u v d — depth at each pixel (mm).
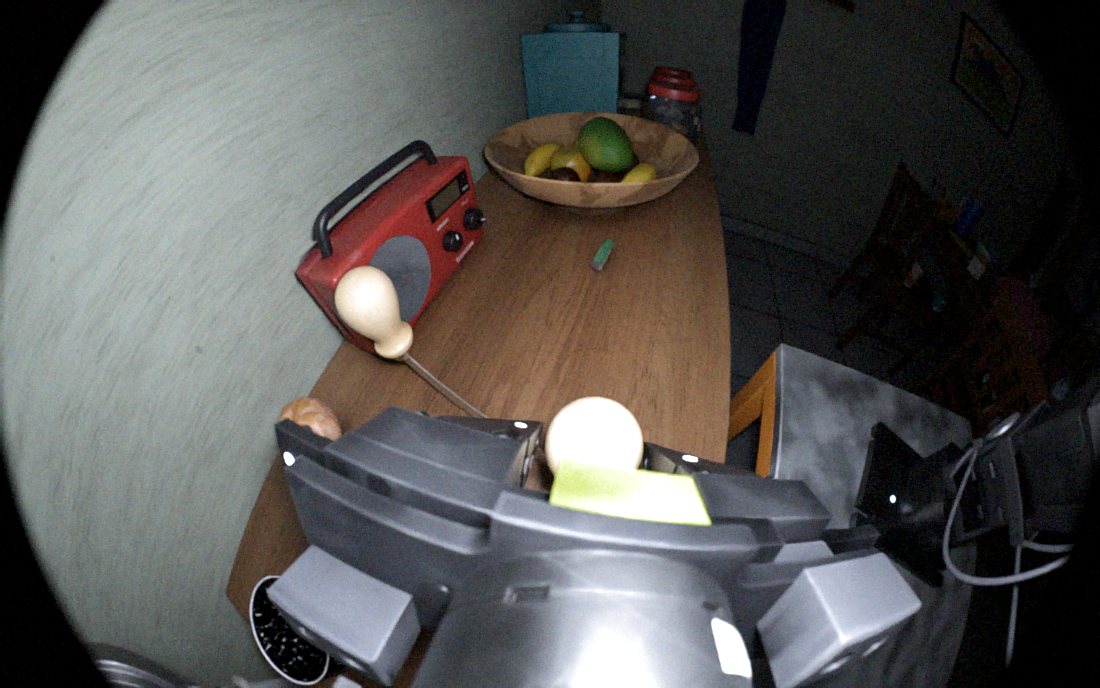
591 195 341
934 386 615
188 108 89
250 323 224
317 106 217
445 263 355
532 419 272
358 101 263
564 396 283
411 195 276
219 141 134
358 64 235
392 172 363
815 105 921
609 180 396
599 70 470
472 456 74
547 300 350
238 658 126
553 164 441
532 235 421
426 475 61
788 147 1167
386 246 257
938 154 623
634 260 382
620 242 403
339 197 221
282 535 201
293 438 73
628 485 55
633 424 127
